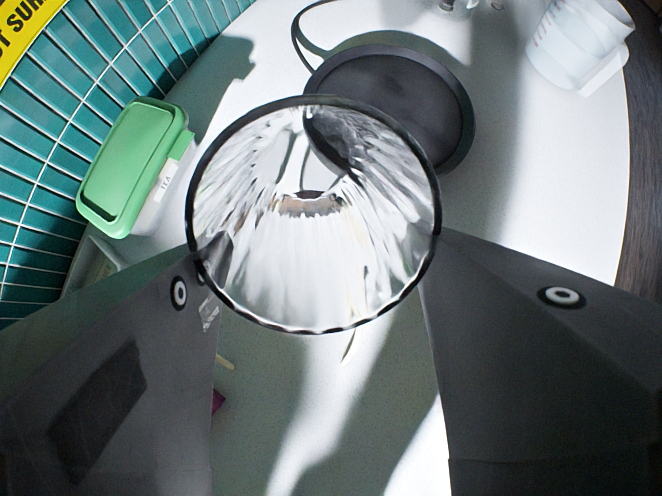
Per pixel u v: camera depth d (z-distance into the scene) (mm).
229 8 315
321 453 245
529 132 297
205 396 69
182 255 70
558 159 291
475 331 55
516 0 346
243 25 333
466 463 53
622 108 308
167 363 54
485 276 51
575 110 304
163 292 57
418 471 238
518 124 299
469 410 55
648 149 1272
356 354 262
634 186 1225
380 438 247
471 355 56
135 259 280
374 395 255
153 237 284
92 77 202
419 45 319
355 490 236
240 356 263
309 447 246
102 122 248
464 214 281
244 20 335
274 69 315
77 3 128
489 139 295
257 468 242
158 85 298
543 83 311
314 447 246
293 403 255
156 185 294
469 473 50
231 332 267
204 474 57
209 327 80
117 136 236
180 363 60
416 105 285
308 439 248
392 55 300
